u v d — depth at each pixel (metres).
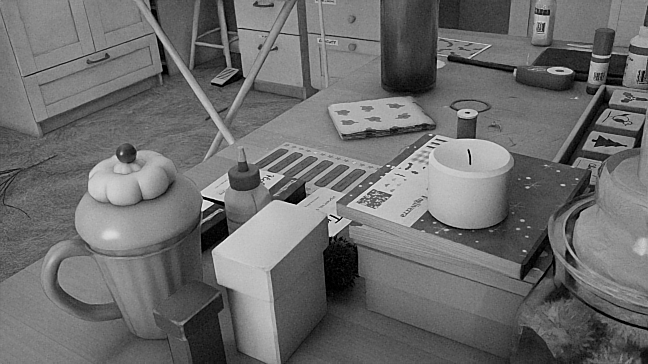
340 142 0.807
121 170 0.443
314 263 0.471
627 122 0.736
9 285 0.570
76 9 2.752
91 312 0.479
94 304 0.491
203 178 0.738
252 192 0.527
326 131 0.842
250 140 0.829
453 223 0.427
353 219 0.466
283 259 0.420
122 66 3.051
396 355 0.464
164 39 1.586
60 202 2.227
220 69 3.515
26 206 2.214
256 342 0.458
